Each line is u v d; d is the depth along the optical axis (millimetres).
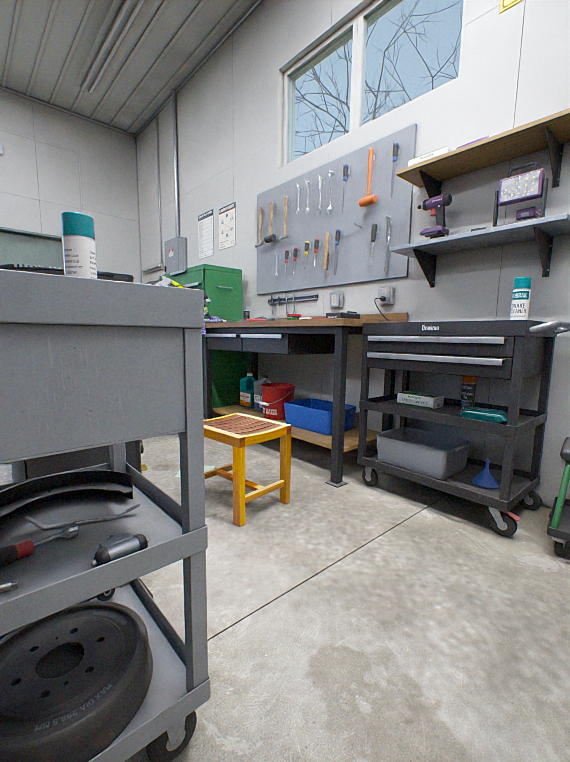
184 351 599
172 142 4369
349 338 2636
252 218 3353
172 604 1130
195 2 3083
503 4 1770
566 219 1454
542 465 1810
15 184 4336
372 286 2456
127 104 4439
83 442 515
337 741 754
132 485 834
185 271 3405
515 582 1254
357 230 2484
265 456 2524
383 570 1308
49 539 643
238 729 774
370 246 2418
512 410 1445
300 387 3062
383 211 2325
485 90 1860
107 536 682
